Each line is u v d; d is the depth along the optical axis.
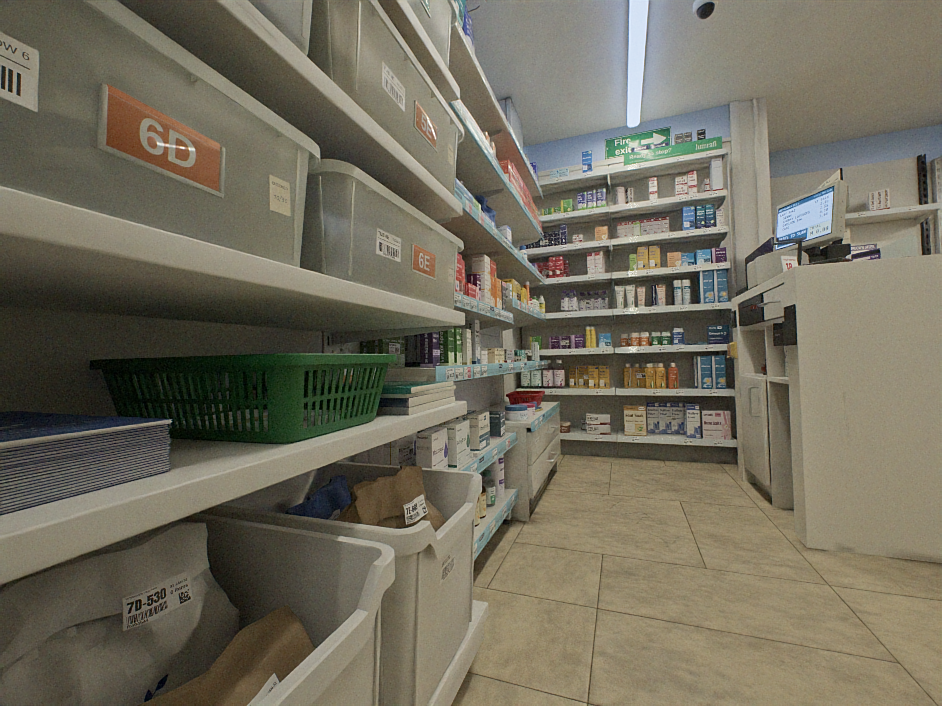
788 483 1.699
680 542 1.418
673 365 2.502
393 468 0.883
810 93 2.570
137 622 0.446
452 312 0.843
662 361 2.744
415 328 0.949
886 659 0.859
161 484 0.318
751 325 1.896
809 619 0.994
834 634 0.939
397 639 0.564
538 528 1.562
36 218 0.244
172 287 0.398
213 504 0.343
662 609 1.046
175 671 0.470
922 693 0.772
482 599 1.108
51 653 0.407
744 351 2.069
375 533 0.553
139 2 0.361
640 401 2.787
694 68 2.321
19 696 0.377
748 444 1.968
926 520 1.253
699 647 0.907
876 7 1.937
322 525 0.583
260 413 0.462
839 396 1.333
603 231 2.657
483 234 1.450
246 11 0.389
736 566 1.249
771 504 1.753
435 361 1.037
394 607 0.563
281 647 0.463
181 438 0.512
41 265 0.303
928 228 2.934
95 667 0.423
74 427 0.314
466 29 1.522
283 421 0.459
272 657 0.453
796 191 3.236
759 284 1.814
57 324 0.536
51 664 0.402
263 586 0.563
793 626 0.970
